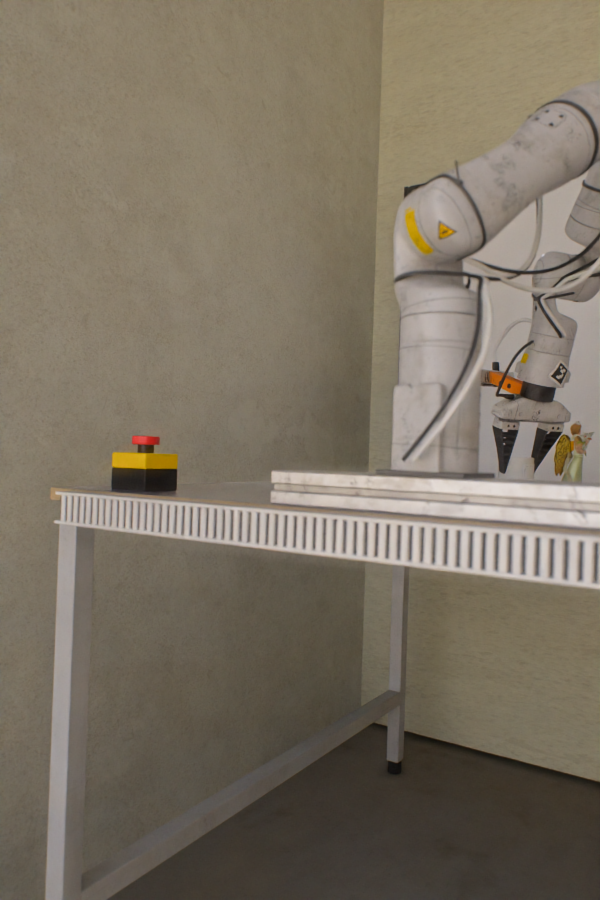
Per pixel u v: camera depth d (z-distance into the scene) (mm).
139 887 1458
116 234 1477
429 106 2323
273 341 1941
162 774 1623
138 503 922
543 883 1519
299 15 2011
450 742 2222
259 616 1915
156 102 1563
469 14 2257
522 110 2156
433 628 2264
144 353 1549
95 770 1462
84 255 1411
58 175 1357
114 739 1502
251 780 1442
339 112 2201
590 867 1586
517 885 1509
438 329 773
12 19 1270
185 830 1256
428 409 771
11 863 1304
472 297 781
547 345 1134
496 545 677
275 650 1980
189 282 1662
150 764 1591
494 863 1588
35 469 1329
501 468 1204
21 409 1301
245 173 1825
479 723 2174
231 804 1366
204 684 1736
